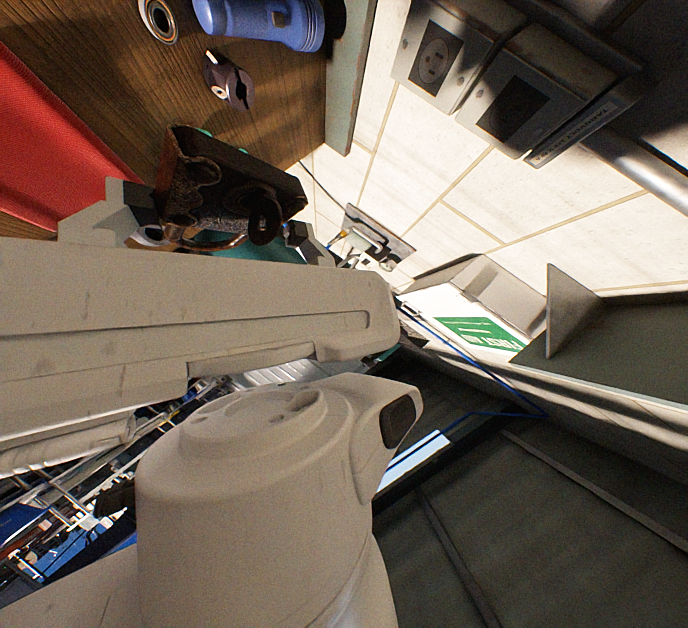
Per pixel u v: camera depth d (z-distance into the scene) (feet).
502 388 4.653
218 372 0.213
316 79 1.087
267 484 0.167
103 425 0.208
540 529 3.261
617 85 0.589
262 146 1.211
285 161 1.430
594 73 0.597
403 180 1.445
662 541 2.623
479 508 3.921
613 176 0.805
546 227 1.120
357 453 0.229
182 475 0.186
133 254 0.221
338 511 0.193
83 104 0.657
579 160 0.825
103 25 0.567
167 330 0.226
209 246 0.477
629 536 2.769
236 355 0.238
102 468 15.380
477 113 0.770
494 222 1.287
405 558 3.873
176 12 0.627
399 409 0.319
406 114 1.073
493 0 0.610
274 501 0.166
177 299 0.232
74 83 0.614
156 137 0.849
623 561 2.637
